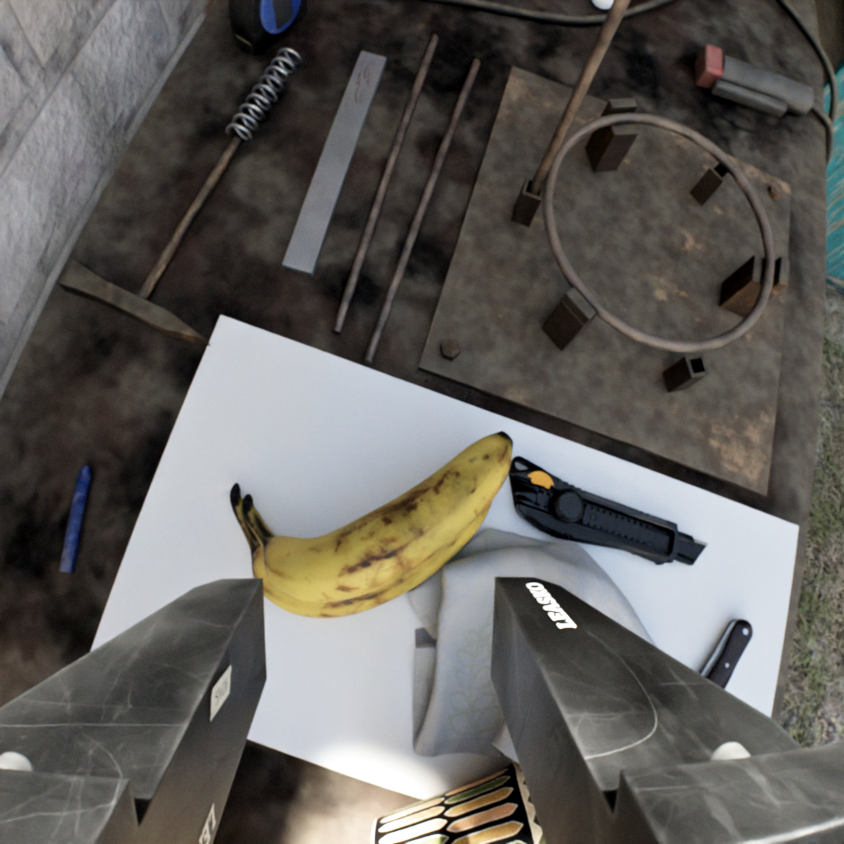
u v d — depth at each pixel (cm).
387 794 34.3
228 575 36.3
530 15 49.9
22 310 40.3
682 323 43.6
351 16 48.5
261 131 44.6
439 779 34.7
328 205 42.9
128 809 5.4
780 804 5.2
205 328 40.2
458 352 40.4
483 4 49.4
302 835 33.2
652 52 51.4
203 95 44.9
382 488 38.7
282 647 35.6
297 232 42.1
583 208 45.1
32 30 31.2
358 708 35.2
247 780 33.7
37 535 35.7
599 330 42.7
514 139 46.1
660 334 43.2
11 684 33.3
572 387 41.3
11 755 5.6
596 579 34.4
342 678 35.6
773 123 51.1
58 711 7.5
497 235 43.7
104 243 41.0
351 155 44.2
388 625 36.6
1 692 33.1
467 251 43.1
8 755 5.6
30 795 5.1
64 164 39.3
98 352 39.0
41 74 34.0
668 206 46.2
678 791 5.6
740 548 40.3
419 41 48.5
